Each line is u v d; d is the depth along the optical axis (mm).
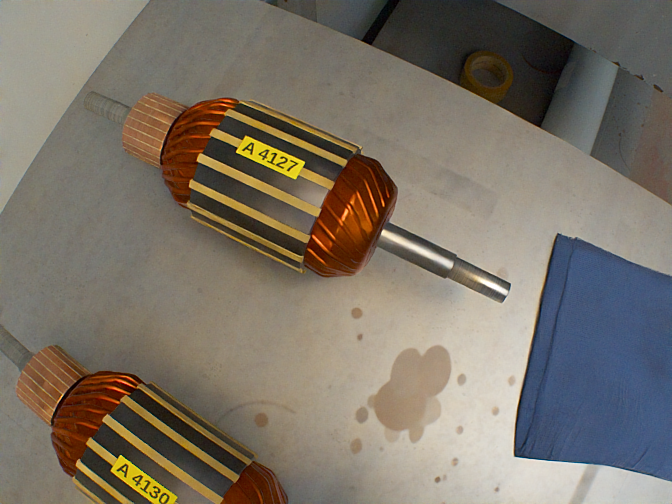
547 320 418
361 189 336
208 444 316
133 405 313
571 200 446
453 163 453
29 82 415
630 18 446
